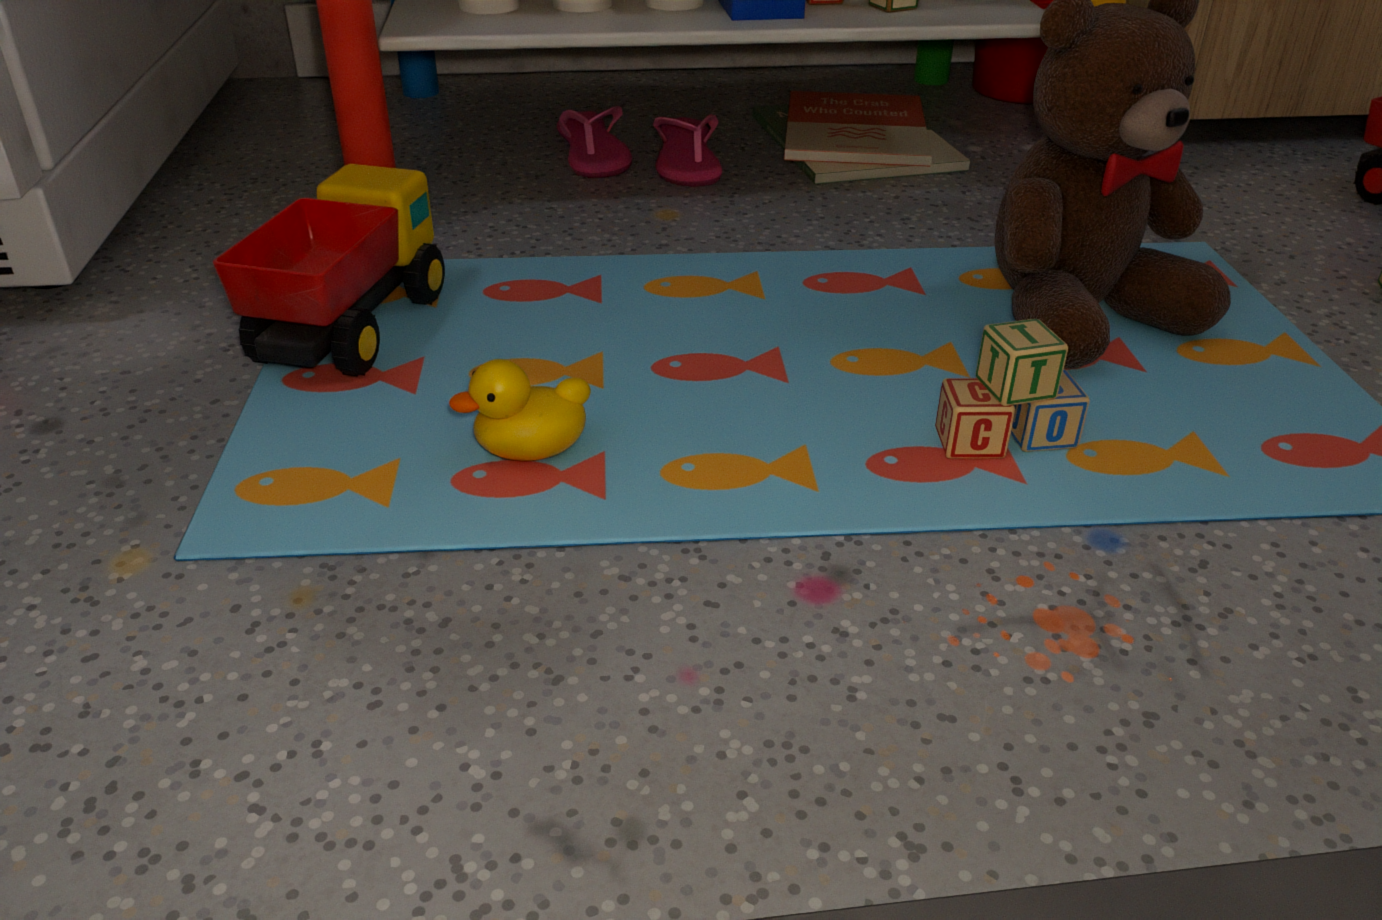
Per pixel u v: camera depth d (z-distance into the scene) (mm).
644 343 866
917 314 908
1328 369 841
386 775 533
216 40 1286
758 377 826
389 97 1371
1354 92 1233
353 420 775
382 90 959
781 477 724
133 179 1018
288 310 773
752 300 926
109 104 973
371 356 821
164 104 1107
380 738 552
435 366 835
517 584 645
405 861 495
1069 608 632
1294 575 656
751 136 1266
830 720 563
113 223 968
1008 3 1063
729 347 862
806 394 807
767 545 675
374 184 860
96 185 937
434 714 564
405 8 1031
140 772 534
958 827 512
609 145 1193
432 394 803
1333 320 916
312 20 1391
